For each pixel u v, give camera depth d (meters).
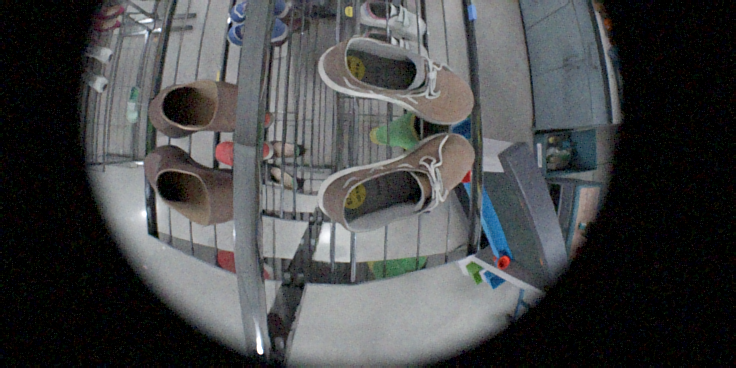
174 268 1.624
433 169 0.308
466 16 0.478
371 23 0.699
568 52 1.387
